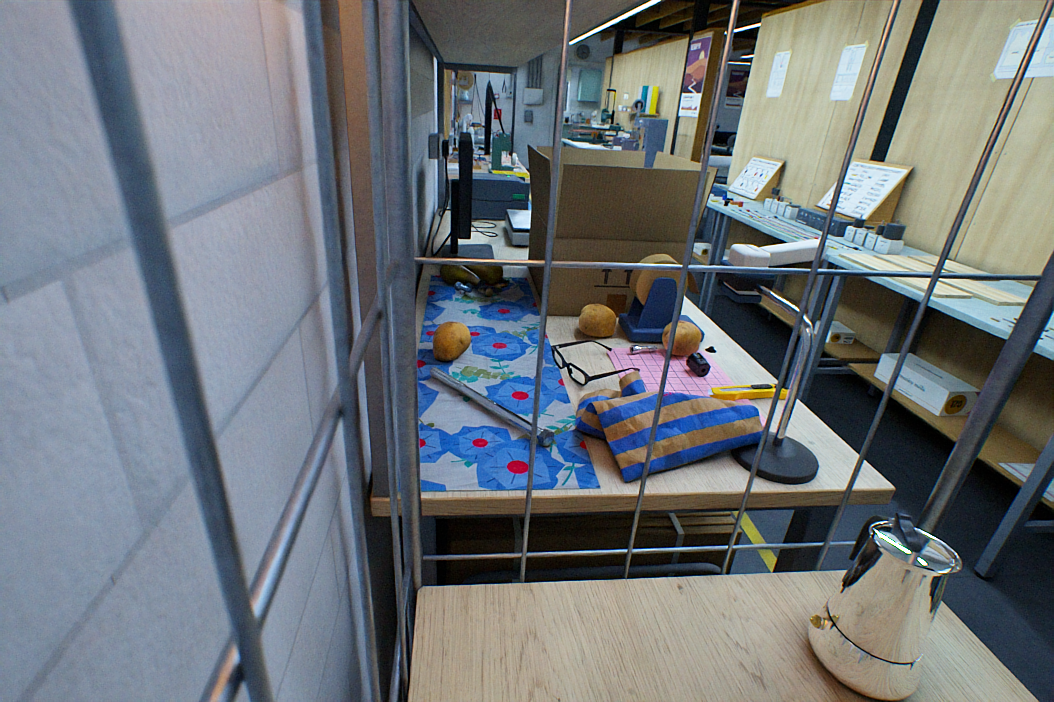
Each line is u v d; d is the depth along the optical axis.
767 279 0.868
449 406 0.901
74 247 0.171
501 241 1.957
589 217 1.204
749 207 3.641
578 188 1.165
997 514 2.107
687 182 1.178
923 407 2.351
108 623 0.189
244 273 0.304
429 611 0.599
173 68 0.227
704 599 0.634
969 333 2.451
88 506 0.178
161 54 0.218
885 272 0.519
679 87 5.758
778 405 0.969
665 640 0.582
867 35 3.091
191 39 0.242
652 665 0.555
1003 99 2.319
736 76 10.585
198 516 0.253
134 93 0.078
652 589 0.643
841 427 2.633
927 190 2.679
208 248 0.261
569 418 0.888
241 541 0.302
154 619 0.217
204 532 0.259
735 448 0.802
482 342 1.142
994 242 2.344
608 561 0.994
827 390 2.984
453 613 0.598
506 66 2.228
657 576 1.024
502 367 1.042
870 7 3.073
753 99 4.287
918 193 2.731
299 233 0.407
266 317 0.338
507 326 1.229
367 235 0.548
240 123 0.294
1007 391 0.578
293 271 0.392
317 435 0.221
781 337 3.661
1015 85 0.449
